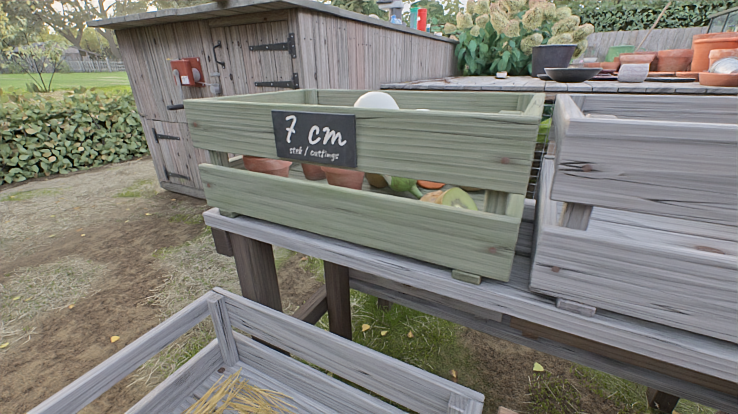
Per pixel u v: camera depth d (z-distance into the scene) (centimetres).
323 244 40.5
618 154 22.8
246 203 44.8
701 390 53.3
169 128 203.2
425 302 74.3
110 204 210.2
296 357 95.5
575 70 184.0
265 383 53.1
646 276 24.8
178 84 169.3
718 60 163.1
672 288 24.3
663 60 225.2
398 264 36.1
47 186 244.7
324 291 81.9
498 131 26.1
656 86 149.8
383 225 35.0
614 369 58.0
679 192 22.0
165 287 126.7
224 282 130.8
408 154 30.6
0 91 239.9
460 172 28.8
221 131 41.8
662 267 24.1
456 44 352.1
